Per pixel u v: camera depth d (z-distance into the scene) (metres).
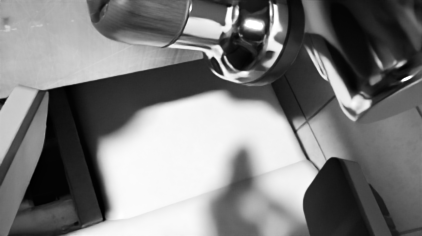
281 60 0.182
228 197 0.374
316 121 0.474
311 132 0.489
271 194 0.385
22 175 0.088
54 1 0.171
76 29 0.193
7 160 0.075
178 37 0.163
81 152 0.367
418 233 0.373
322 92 0.451
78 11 0.182
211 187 0.378
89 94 0.386
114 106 0.388
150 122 0.390
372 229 0.093
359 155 0.421
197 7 0.159
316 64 0.243
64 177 2.572
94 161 0.366
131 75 0.406
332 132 0.452
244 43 0.175
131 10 0.143
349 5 0.203
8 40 0.183
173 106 0.403
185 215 0.357
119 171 0.363
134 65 0.245
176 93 0.410
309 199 0.121
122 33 0.150
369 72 0.196
